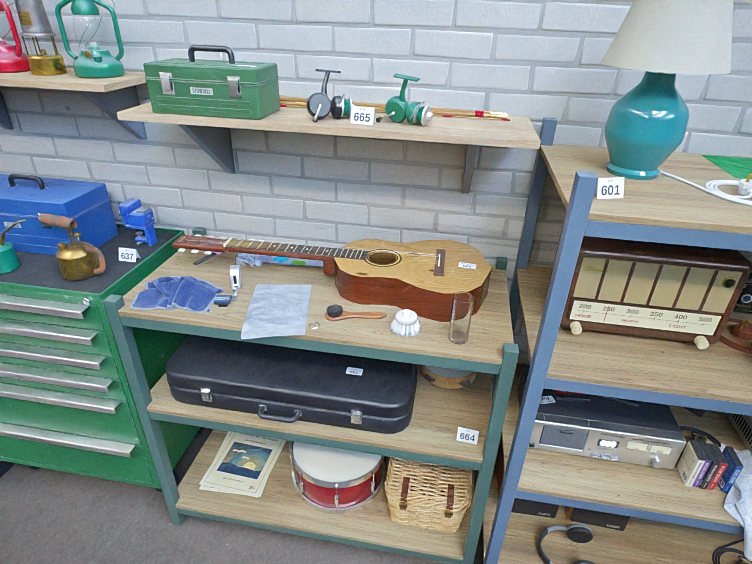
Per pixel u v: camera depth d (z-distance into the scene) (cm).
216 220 172.0
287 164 157.1
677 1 91.3
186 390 146.9
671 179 112.0
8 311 145.1
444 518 162.5
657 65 94.5
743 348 121.8
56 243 154.7
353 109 121.6
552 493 131.8
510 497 135.2
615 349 120.7
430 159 148.5
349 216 162.4
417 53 134.3
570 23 124.9
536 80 132.7
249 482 181.3
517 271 155.0
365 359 153.4
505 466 138.6
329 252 143.6
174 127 157.5
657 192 103.7
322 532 166.1
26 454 181.6
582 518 168.7
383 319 131.0
